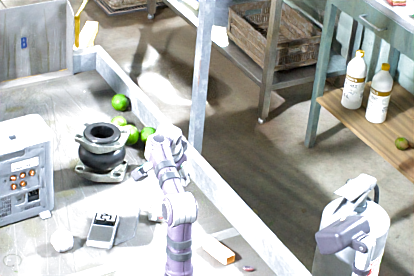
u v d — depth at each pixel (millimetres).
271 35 3924
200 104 2493
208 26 2370
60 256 2221
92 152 2434
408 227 3607
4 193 2241
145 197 2455
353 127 3713
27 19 2832
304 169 3889
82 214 2368
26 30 2851
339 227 1682
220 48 4340
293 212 3629
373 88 3688
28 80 2919
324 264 2665
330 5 3662
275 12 3866
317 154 3995
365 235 1682
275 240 2239
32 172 2260
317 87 3865
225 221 2398
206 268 2235
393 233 3567
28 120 2291
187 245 1706
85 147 2436
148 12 4957
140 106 2752
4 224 2288
